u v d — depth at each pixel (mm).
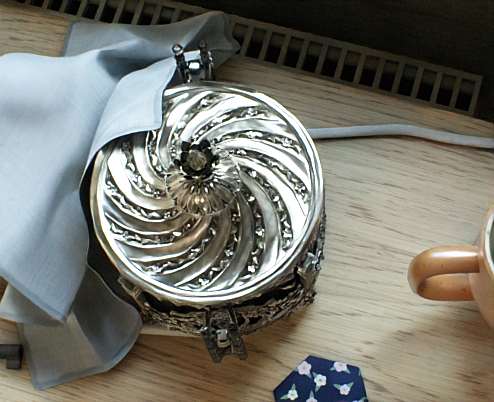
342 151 855
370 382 809
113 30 857
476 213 836
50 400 822
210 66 763
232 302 720
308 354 818
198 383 818
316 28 1104
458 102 1017
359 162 852
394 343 815
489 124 853
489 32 1019
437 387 805
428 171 846
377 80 1019
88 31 876
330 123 861
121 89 787
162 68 812
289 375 812
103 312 829
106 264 819
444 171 846
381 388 808
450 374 807
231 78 876
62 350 828
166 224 720
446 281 796
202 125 737
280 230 723
